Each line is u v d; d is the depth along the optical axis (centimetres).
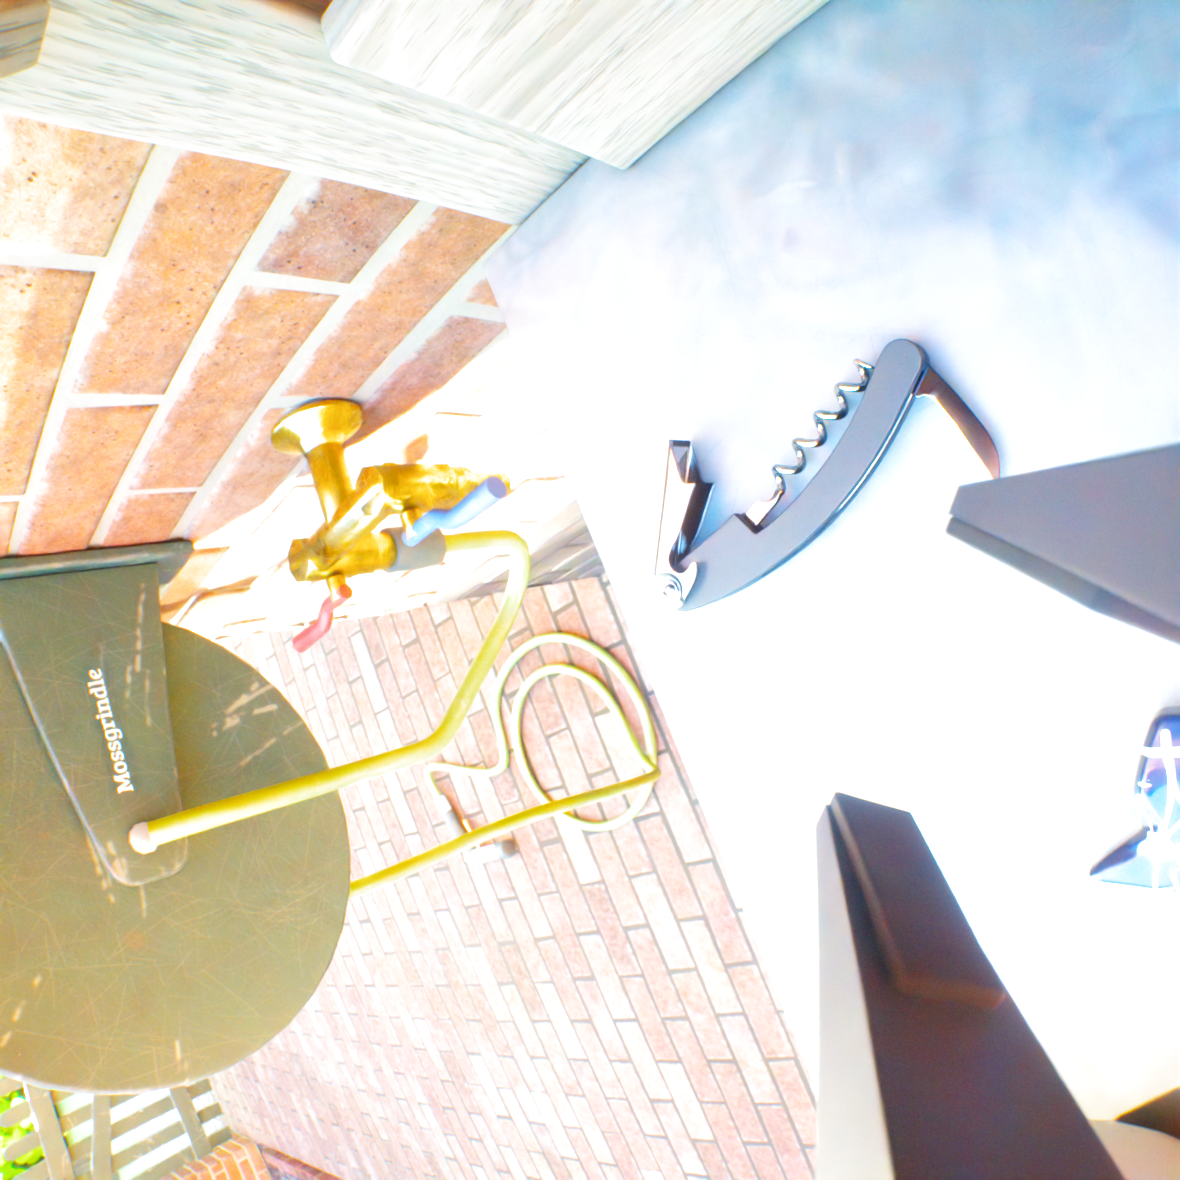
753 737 25.7
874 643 22.8
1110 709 18.6
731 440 25.1
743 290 24.1
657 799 139.6
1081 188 17.5
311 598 87.8
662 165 25.4
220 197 29.1
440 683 174.3
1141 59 15.9
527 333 30.0
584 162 27.8
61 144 22.7
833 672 23.7
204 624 80.5
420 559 58.2
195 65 17.1
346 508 47.3
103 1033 42.2
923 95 19.6
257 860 55.4
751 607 25.3
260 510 60.7
